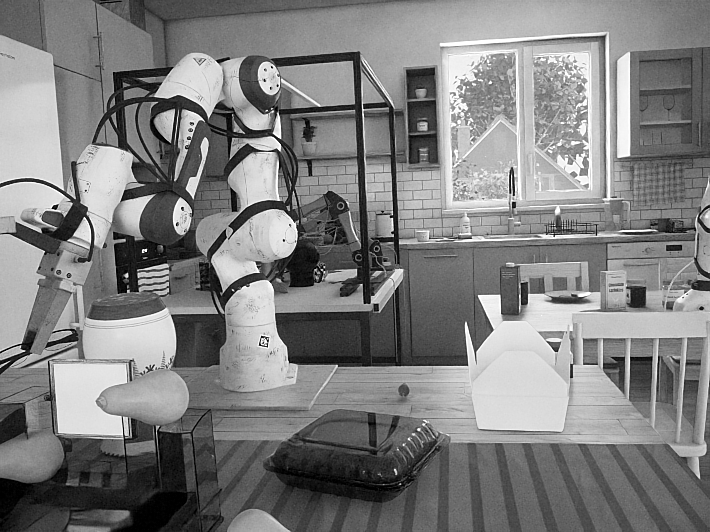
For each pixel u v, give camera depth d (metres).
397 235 4.063
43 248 1.030
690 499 0.837
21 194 2.294
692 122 4.474
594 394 1.297
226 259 1.406
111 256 3.017
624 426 1.112
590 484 0.895
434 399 1.312
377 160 5.099
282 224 1.345
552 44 4.971
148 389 0.746
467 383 1.415
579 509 0.825
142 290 3.150
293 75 5.107
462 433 1.115
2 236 2.184
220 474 0.985
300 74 5.099
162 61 5.138
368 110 4.867
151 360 1.049
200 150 1.200
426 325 4.582
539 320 2.378
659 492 0.861
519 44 5.000
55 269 1.020
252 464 1.018
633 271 4.375
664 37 4.754
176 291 3.766
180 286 3.828
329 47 5.051
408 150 4.764
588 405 1.231
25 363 2.287
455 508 0.844
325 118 5.057
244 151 1.392
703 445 1.897
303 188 5.186
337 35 5.034
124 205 1.124
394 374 1.515
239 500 0.894
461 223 4.919
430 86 4.977
